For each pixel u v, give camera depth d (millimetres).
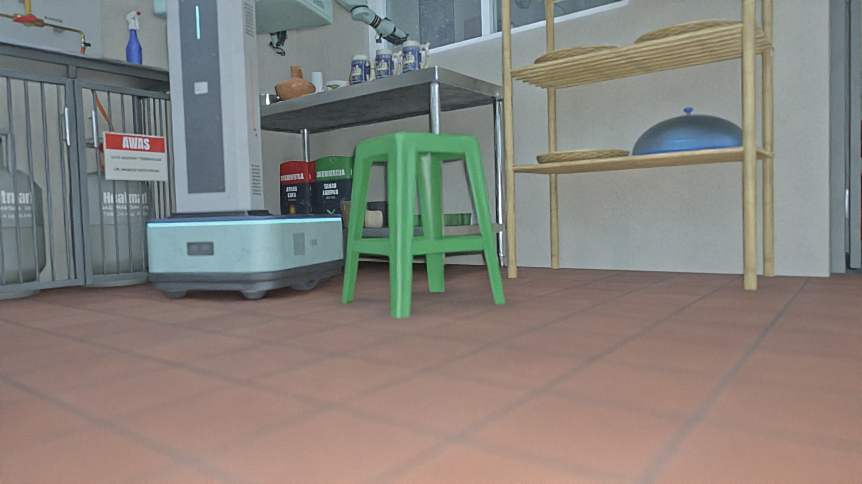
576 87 2403
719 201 2095
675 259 2199
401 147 1429
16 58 2075
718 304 1438
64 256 2470
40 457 616
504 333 1173
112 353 1102
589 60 1996
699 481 516
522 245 2599
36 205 2086
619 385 804
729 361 910
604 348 1021
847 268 2127
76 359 1062
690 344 1030
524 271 2377
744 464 548
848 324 1157
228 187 1770
